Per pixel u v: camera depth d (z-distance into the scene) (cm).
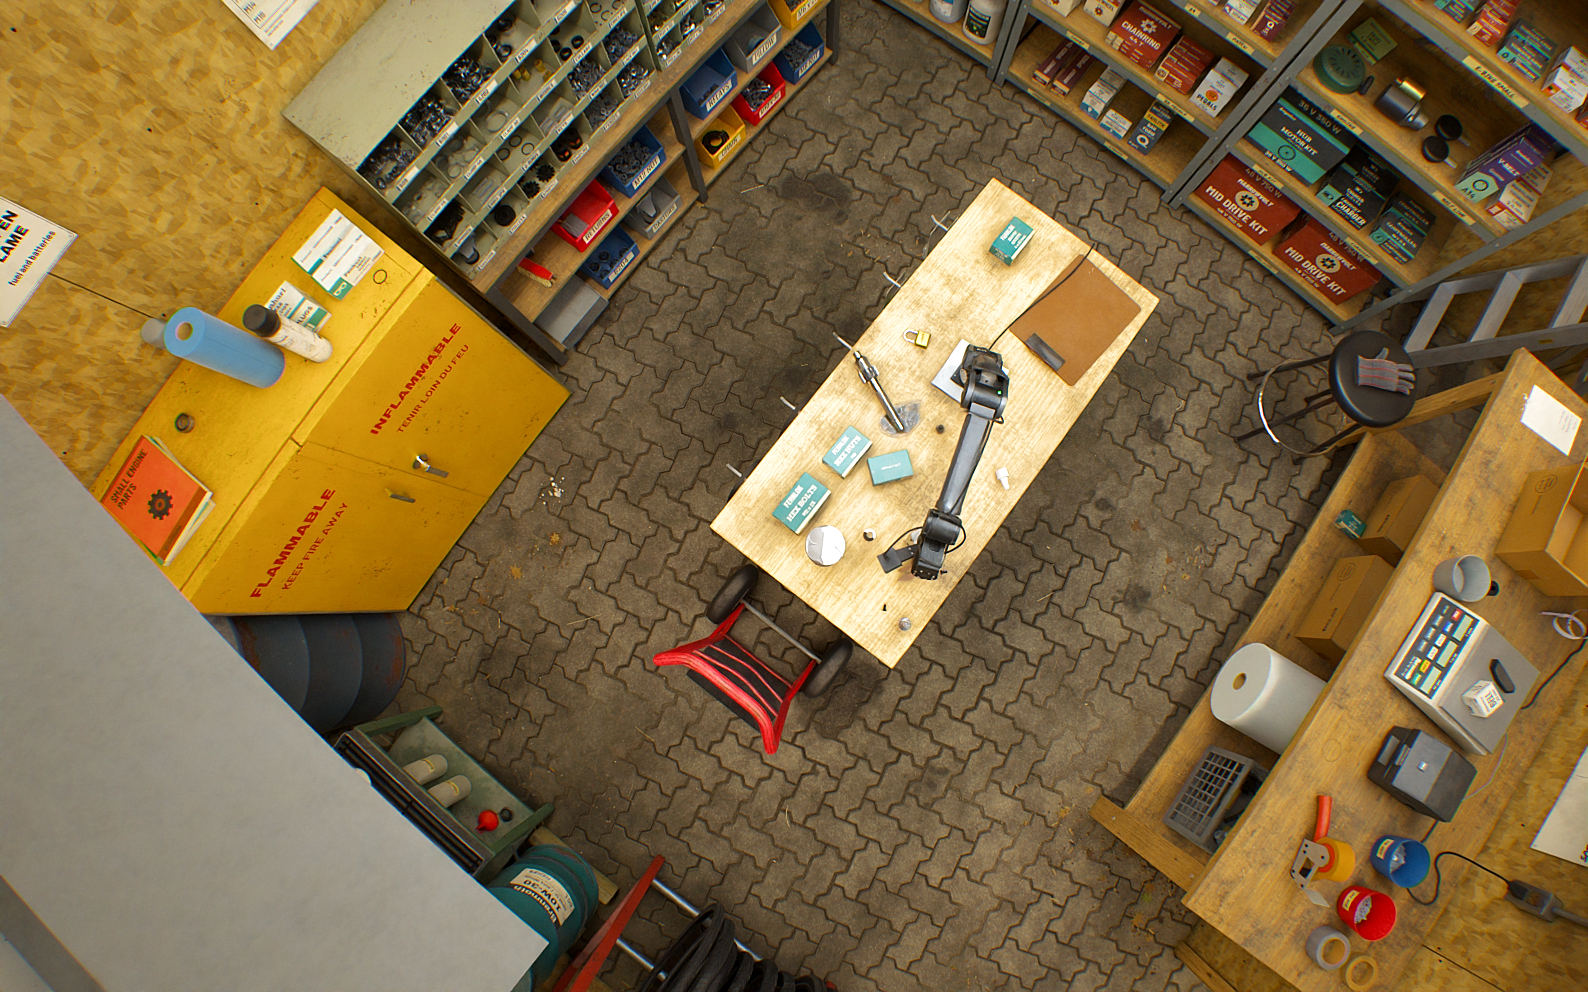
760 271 281.2
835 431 180.7
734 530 178.2
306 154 158.5
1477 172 185.1
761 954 254.2
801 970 253.5
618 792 261.1
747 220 283.6
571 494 272.2
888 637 175.5
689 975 190.2
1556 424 184.9
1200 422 274.7
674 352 278.6
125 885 13.1
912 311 183.9
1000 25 273.8
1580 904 141.6
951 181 285.3
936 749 262.3
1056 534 270.9
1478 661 167.9
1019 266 185.2
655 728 263.4
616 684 264.9
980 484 179.3
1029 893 256.3
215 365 144.3
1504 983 145.3
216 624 181.9
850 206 284.3
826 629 266.9
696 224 283.8
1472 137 195.9
